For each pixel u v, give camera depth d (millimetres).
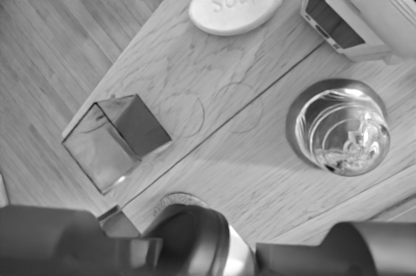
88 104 330
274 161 270
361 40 138
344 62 223
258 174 281
